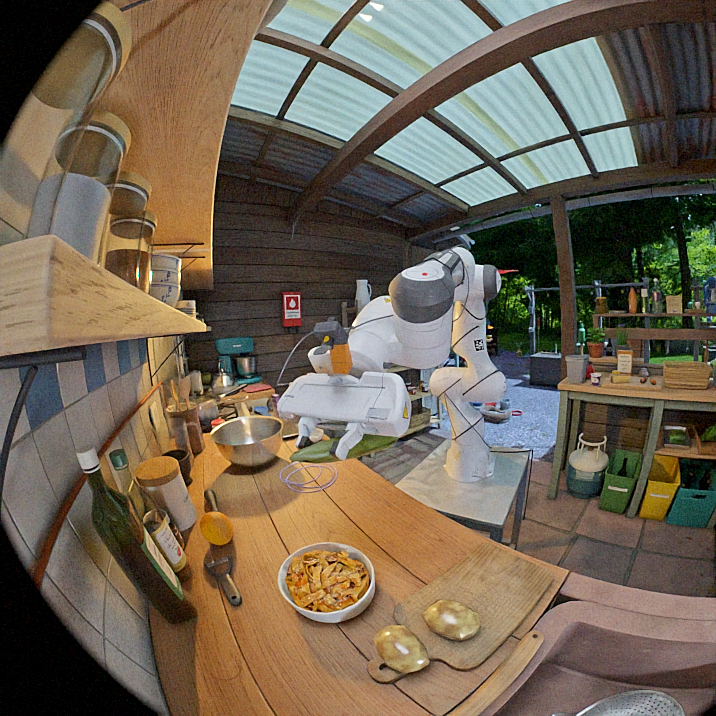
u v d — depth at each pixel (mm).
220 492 464
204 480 493
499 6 469
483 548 358
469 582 285
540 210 2225
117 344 334
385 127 1016
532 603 225
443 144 1523
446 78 708
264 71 719
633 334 1626
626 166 1373
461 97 1073
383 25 594
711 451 821
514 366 6559
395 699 92
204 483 480
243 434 710
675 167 1054
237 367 1622
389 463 2255
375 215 2681
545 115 1123
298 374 2193
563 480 1741
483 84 959
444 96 818
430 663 151
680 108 657
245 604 192
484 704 74
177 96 139
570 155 1443
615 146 1207
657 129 896
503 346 10640
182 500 320
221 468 573
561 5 318
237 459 545
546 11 362
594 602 202
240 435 700
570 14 319
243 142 1256
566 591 240
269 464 649
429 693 103
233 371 1776
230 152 1313
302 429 312
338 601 222
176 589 126
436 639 184
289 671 103
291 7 396
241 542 327
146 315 100
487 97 1065
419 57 809
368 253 2690
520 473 824
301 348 2215
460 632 176
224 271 1699
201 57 104
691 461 1114
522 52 535
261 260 1921
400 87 969
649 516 1042
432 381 858
